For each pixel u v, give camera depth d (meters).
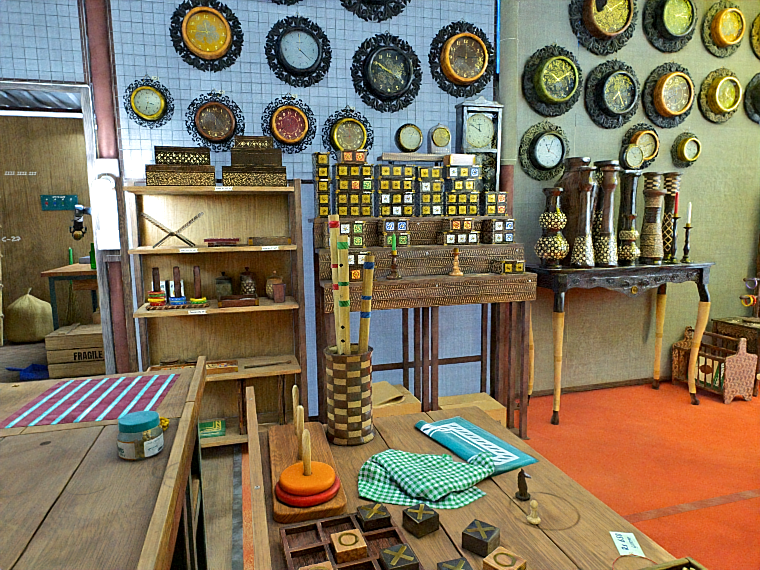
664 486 2.216
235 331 2.719
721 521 1.956
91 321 5.262
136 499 0.703
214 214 2.614
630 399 3.279
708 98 3.319
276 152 2.419
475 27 2.830
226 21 2.446
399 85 2.746
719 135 3.426
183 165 2.300
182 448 0.794
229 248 2.354
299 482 0.754
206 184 2.341
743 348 3.149
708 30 3.257
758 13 3.384
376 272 2.498
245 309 2.410
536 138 2.988
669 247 3.227
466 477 0.813
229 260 2.663
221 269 2.658
